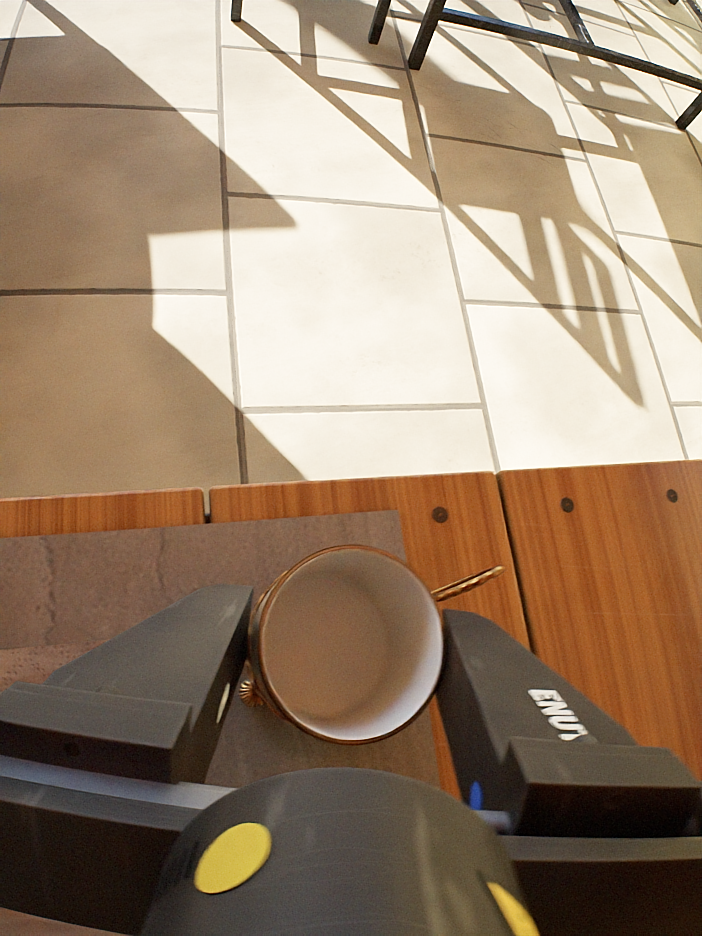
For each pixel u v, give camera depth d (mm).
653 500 278
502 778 103
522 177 1379
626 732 119
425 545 239
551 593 248
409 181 1272
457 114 1393
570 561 255
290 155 1207
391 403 1084
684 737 244
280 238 1132
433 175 1298
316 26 1372
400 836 66
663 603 262
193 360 1005
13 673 182
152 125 1140
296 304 1095
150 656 125
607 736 117
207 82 1216
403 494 243
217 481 951
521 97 1490
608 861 82
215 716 128
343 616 207
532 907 83
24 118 1068
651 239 1442
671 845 85
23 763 87
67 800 80
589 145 1501
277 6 1363
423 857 63
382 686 197
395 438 1063
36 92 1095
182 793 88
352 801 70
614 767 97
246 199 1141
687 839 87
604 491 272
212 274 1067
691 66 1858
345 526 229
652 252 1426
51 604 193
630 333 1309
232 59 1259
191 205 1103
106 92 1138
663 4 1999
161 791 87
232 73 1244
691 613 264
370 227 1200
